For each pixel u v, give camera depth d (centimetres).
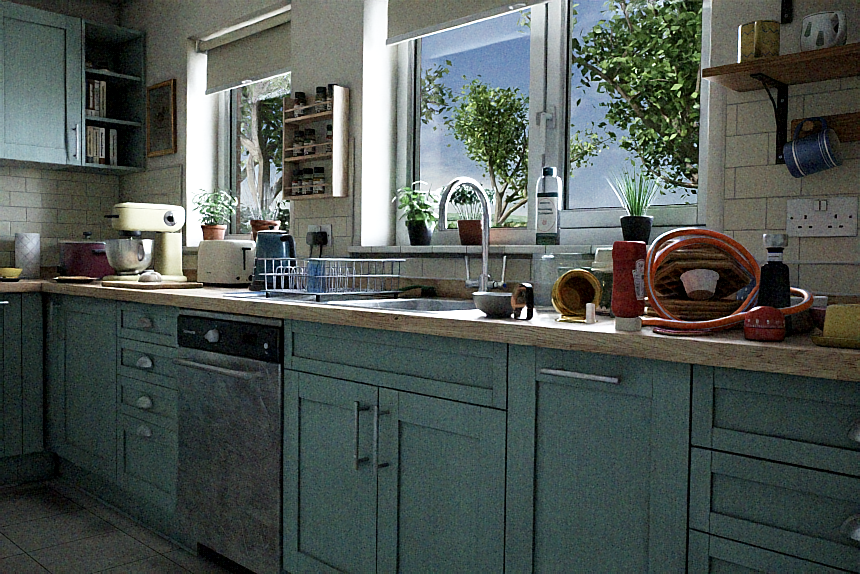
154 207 334.3
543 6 242.5
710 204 187.9
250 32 339.2
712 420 128.6
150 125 393.5
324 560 205.1
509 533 159.5
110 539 279.1
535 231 246.1
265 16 333.3
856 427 111.8
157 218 335.2
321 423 205.1
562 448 150.8
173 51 377.7
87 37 401.9
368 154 281.4
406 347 181.5
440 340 172.6
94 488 325.8
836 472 116.3
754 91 179.2
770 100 176.6
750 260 148.1
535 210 246.0
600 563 145.1
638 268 141.2
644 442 138.3
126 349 288.6
